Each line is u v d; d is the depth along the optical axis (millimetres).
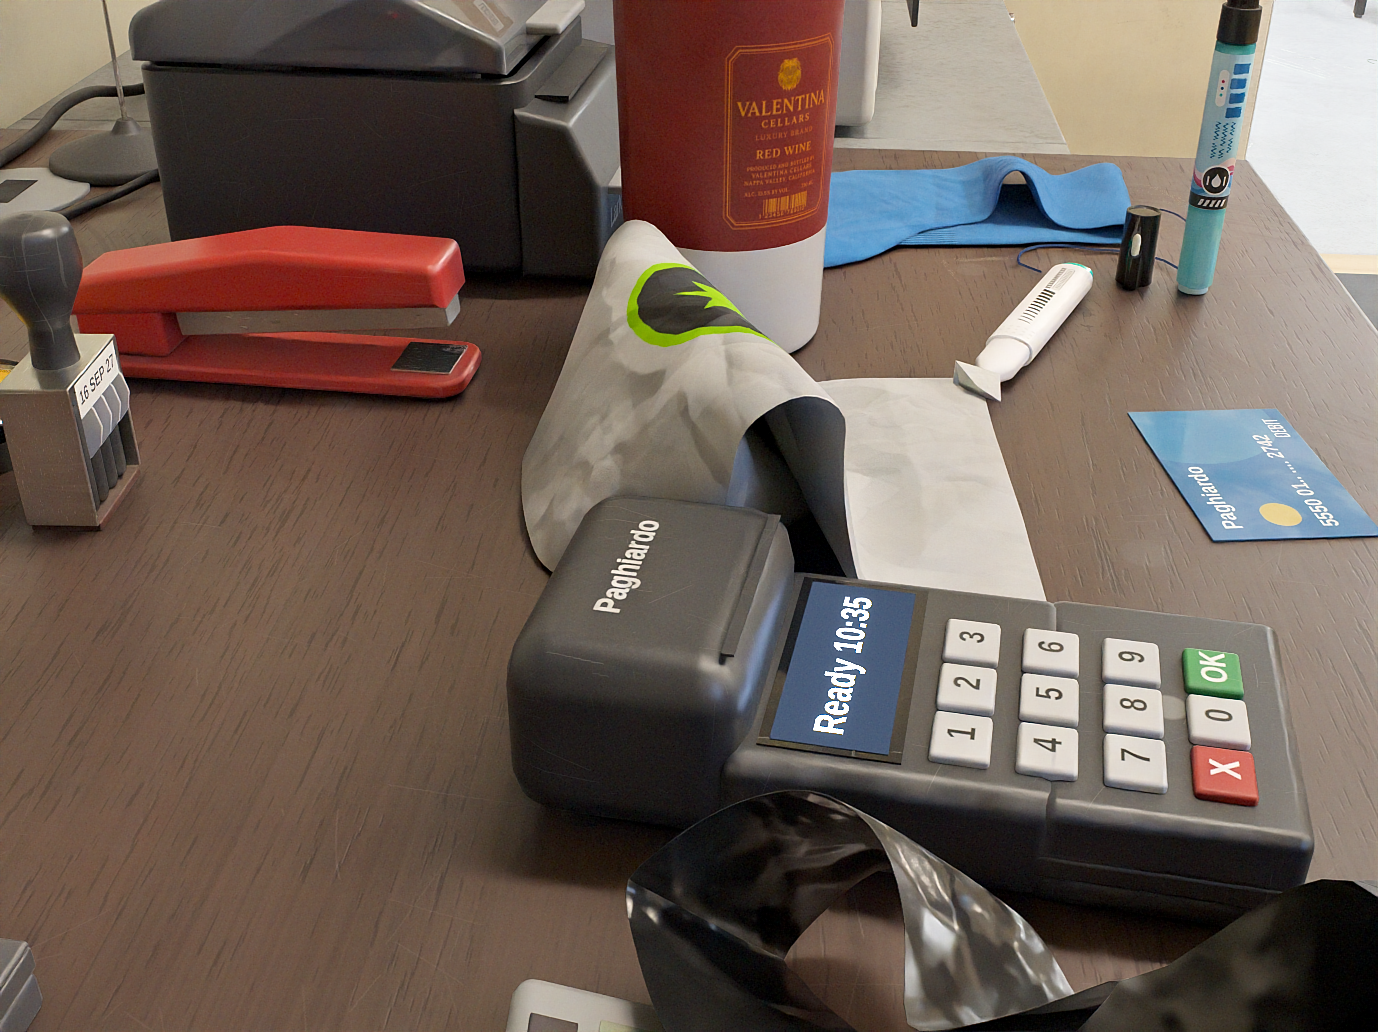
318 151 616
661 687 327
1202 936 327
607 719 331
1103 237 680
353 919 331
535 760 343
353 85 600
